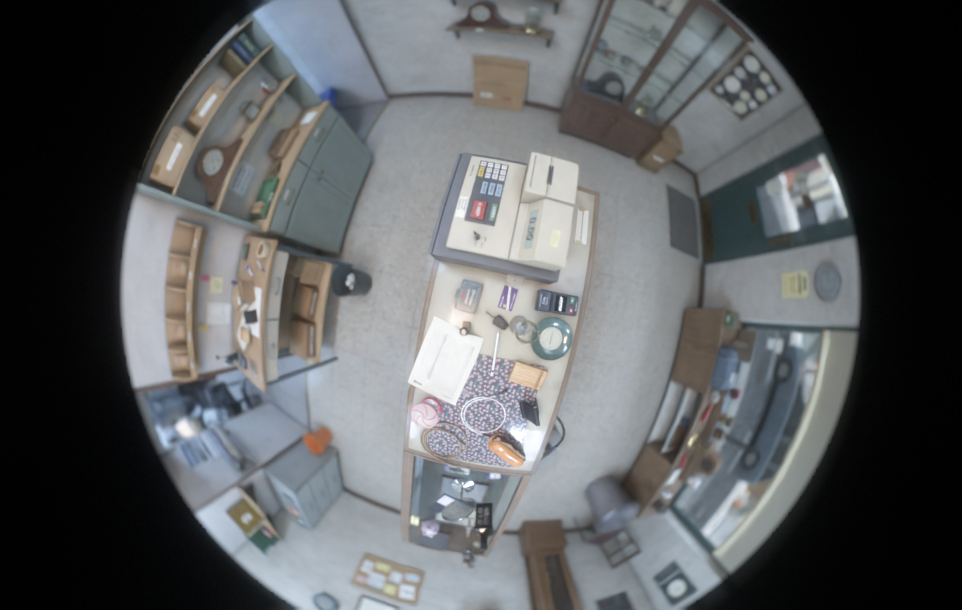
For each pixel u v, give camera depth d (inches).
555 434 41.64
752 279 38.65
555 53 40.38
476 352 30.06
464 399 29.80
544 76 52.08
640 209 68.13
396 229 67.42
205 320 20.93
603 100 45.16
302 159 35.49
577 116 56.38
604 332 66.41
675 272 67.30
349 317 66.28
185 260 13.10
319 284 55.91
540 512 63.30
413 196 67.87
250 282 30.26
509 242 25.21
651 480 48.16
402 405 65.26
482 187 25.16
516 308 30.44
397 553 37.64
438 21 30.69
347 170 55.13
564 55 40.22
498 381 29.92
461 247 25.18
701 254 67.65
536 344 29.92
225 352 27.42
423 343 30.19
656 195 68.46
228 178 17.51
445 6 24.40
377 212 67.65
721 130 35.24
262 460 32.47
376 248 67.18
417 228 67.45
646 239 67.69
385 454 64.34
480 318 30.38
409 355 65.94
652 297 66.90
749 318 38.55
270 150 28.90
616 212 67.98
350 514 48.50
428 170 68.26
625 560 29.68
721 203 53.62
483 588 27.62
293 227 41.08
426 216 67.60
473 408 29.75
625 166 68.82
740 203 42.71
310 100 30.24
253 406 63.91
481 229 25.26
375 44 36.67
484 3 21.68
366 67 46.78
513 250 24.91
